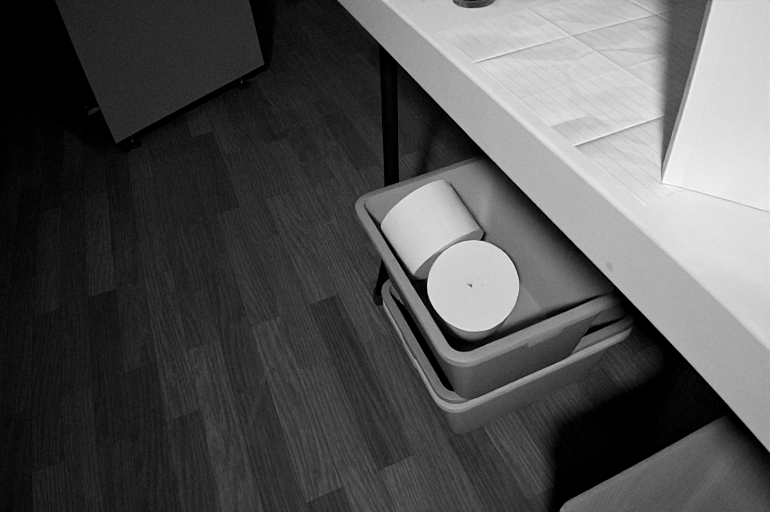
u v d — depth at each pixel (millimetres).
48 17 1330
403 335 911
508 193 932
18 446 1011
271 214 1431
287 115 1762
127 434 1021
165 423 1033
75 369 1131
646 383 1022
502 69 350
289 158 1599
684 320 239
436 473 934
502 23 396
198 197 1501
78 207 1510
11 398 1088
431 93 415
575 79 336
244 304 1224
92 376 1117
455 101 381
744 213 246
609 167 275
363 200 897
